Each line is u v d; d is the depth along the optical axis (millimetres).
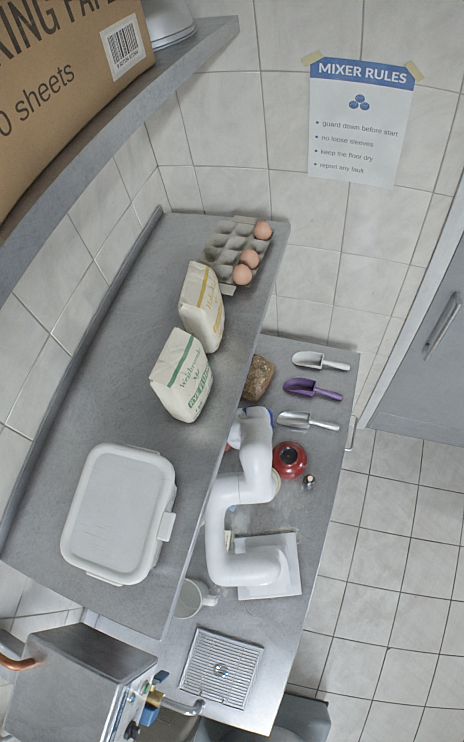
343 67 577
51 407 726
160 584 574
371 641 1589
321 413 1265
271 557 822
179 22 407
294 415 1266
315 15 500
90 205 720
